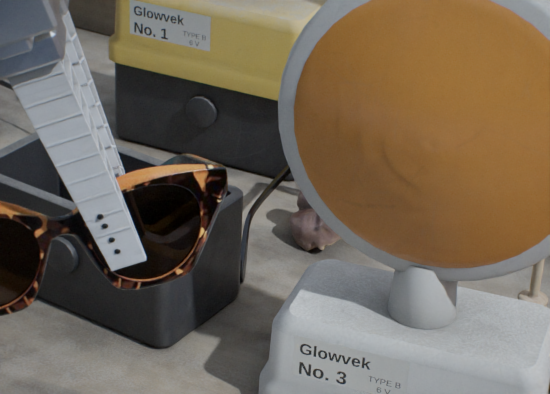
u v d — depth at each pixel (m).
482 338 0.819
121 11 1.091
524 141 0.737
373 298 0.849
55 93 0.523
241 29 1.055
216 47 1.071
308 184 0.804
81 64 0.575
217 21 1.061
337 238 1.002
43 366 0.875
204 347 0.903
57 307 0.933
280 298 0.958
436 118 0.743
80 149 0.542
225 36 1.063
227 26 1.059
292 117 0.785
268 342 0.912
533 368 0.797
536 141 0.738
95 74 1.261
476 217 0.768
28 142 0.958
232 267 0.931
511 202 0.759
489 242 0.779
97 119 0.572
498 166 0.747
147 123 1.131
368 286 0.861
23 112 1.185
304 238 1.009
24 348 0.890
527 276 1.002
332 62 0.757
